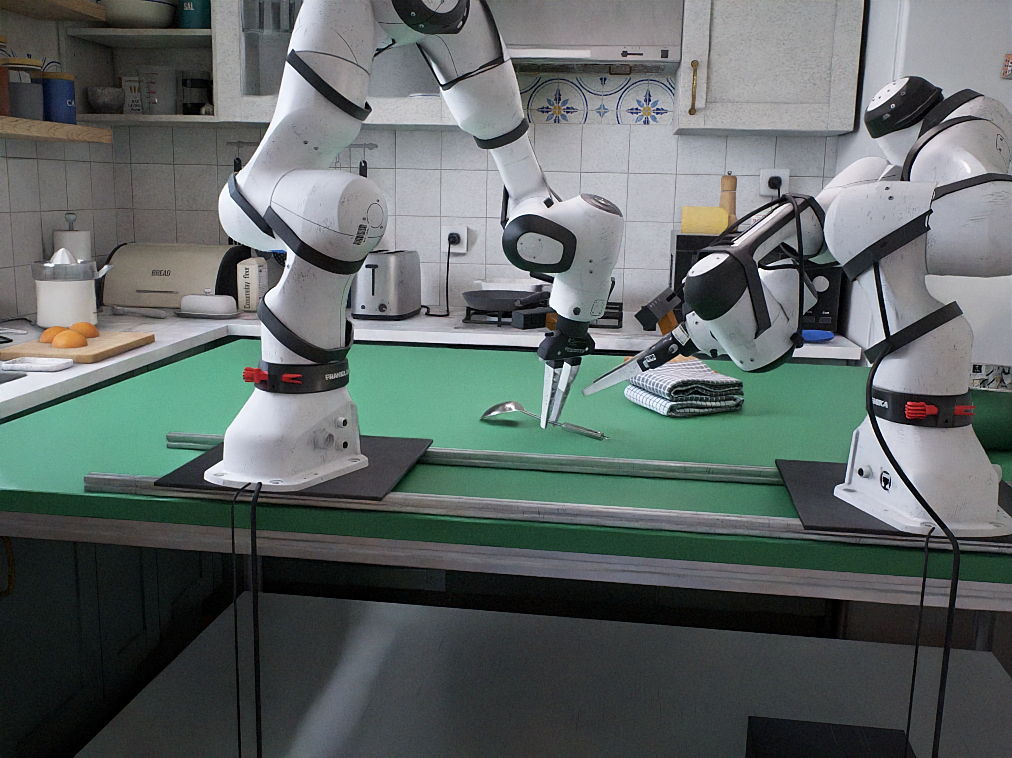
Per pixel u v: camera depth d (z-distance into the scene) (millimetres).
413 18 1306
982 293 2489
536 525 1213
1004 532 1132
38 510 1309
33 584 1978
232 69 2945
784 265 1364
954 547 1082
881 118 1437
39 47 2925
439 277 3326
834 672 2296
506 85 1436
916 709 2138
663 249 3226
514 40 2868
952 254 1162
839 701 2165
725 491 1366
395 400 1900
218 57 2943
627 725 2050
